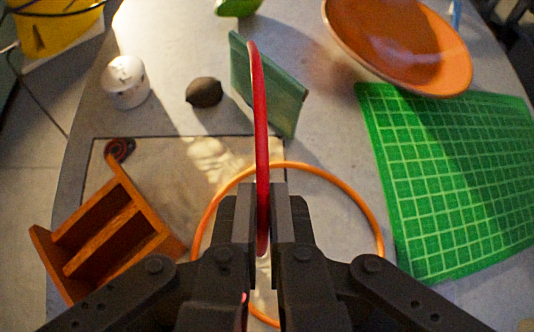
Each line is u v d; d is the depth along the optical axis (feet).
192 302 0.195
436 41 1.422
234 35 1.013
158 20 1.489
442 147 1.250
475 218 1.110
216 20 1.502
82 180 1.068
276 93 1.044
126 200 0.996
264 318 0.896
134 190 0.777
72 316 0.175
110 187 0.878
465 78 1.210
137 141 1.157
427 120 1.308
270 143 1.196
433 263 1.018
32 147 4.074
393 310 0.202
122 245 0.869
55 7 1.132
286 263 0.249
